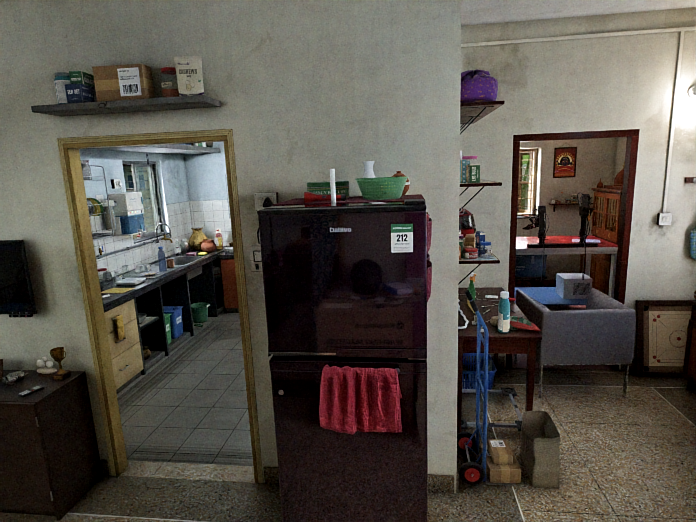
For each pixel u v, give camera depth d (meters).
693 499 2.478
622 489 2.575
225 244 6.526
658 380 3.816
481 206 3.902
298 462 1.806
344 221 1.583
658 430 3.118
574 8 3.331
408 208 1.547
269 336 1.709
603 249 4.968
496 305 3.476
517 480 2.652
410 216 1.551
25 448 2.413
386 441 1.739
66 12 2.312
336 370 1.653
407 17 2.121
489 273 4.011
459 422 3.037
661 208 3.728
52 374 2.677
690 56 3.480
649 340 3.868
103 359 2.731
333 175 1.734
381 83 2.195
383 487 1.782
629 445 2.967
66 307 2.667
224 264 5.978
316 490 1.823
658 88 3.551
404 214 1.553
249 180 2.374
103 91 2.255
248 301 2.516
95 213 4.272
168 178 5.918
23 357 2.777
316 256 1.622
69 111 2.261
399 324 1.636
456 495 2.580
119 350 3.947
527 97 3.680
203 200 6.439
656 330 3.859
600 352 3.479
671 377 3.838
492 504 2.501
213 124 2.337
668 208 3.721
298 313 1.675
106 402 2.769
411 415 1.704
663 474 2.683
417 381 1.673
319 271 1.632
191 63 2.158
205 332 5.426
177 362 4.583
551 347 3.497
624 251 3.833
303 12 2.173
